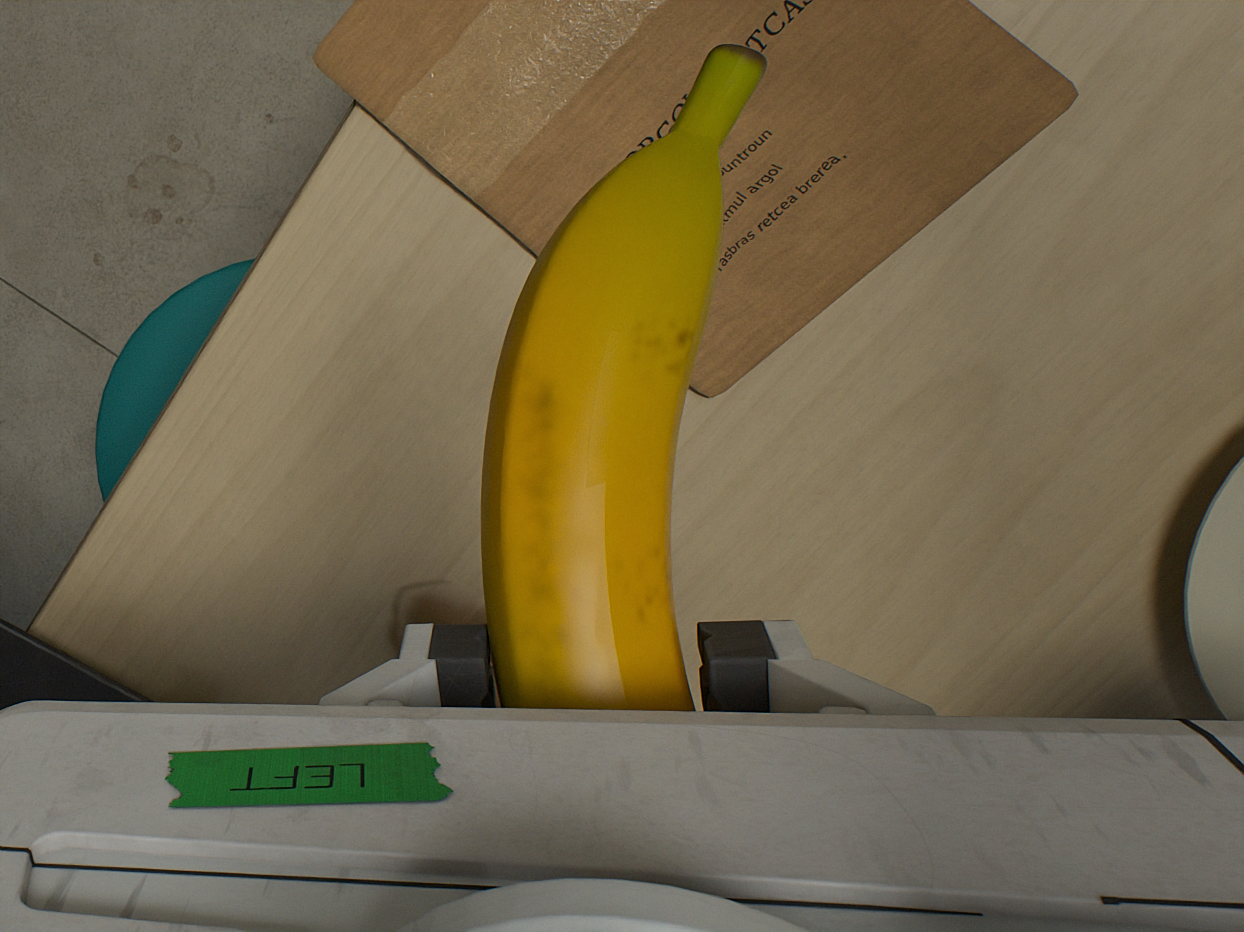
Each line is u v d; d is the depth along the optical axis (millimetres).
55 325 1365
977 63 388
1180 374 393
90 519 1417
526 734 160
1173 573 408
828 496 443
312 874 145
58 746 182
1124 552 412
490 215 459
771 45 408
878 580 444
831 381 433
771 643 188
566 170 444
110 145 1281
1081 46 380
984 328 410
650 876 131
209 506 545
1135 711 423
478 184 457
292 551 535
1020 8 383
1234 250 379
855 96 402
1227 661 396
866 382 429
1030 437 414
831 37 399
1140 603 414
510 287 468
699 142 209
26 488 1440
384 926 134
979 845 125
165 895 146
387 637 528
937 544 434
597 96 433
